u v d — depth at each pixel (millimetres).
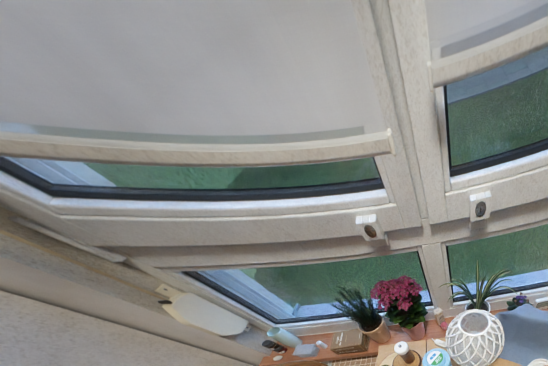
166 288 720
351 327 978
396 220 541
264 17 250
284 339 909
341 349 877
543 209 575
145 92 292
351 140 309
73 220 561
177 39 263
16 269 579
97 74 287
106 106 304
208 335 807
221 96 287
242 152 320
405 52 360
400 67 370
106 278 641
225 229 558
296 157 320
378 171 477
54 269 591
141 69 280
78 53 279
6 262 565
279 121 298
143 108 301
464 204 524
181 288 746
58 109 311
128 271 673
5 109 317
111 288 643
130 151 330
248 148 320
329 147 312
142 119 308
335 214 522
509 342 595
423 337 914
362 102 284
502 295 882
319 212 524
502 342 498
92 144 332
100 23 264
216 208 523
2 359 600
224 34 258
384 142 308
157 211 535
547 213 586
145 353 751
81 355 668
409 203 507
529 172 490
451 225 581
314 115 292
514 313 511
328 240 600
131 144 328
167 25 259
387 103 378
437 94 393
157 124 310
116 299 651
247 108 292
